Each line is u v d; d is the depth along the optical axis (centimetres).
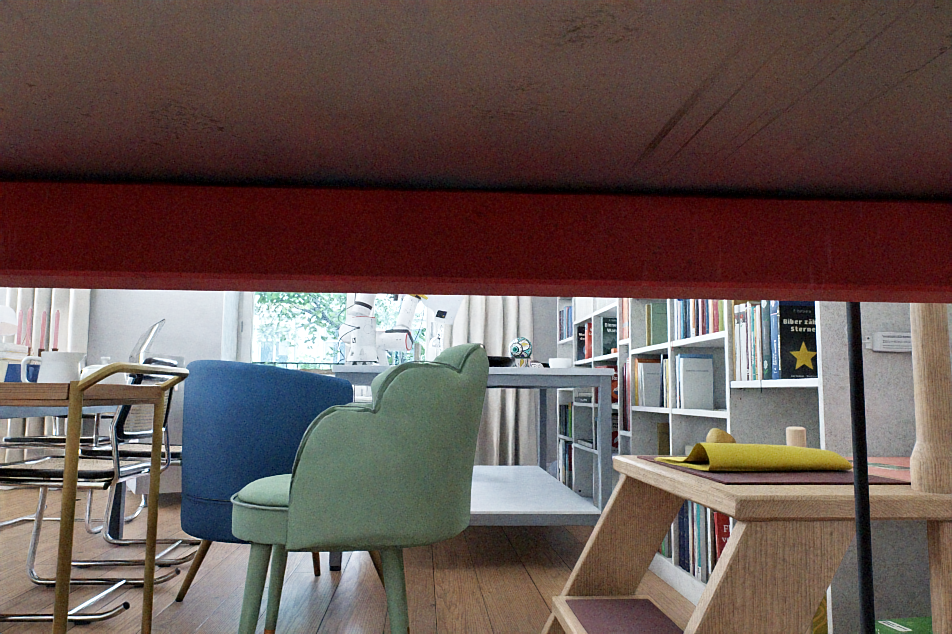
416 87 15.6
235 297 578.4
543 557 306.3
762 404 215.7
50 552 305.6
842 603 159.9
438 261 22.3
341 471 144.3
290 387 208.6
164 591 248.5
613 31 13.1
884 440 164.7
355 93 15.9
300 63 14.5
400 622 153.4
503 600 242.1
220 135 18.6
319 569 270.3
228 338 560.0
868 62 14.2
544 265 22.4
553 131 18.1
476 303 540.4
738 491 70.2
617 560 106.3
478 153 19.8
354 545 144.5
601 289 23.4
